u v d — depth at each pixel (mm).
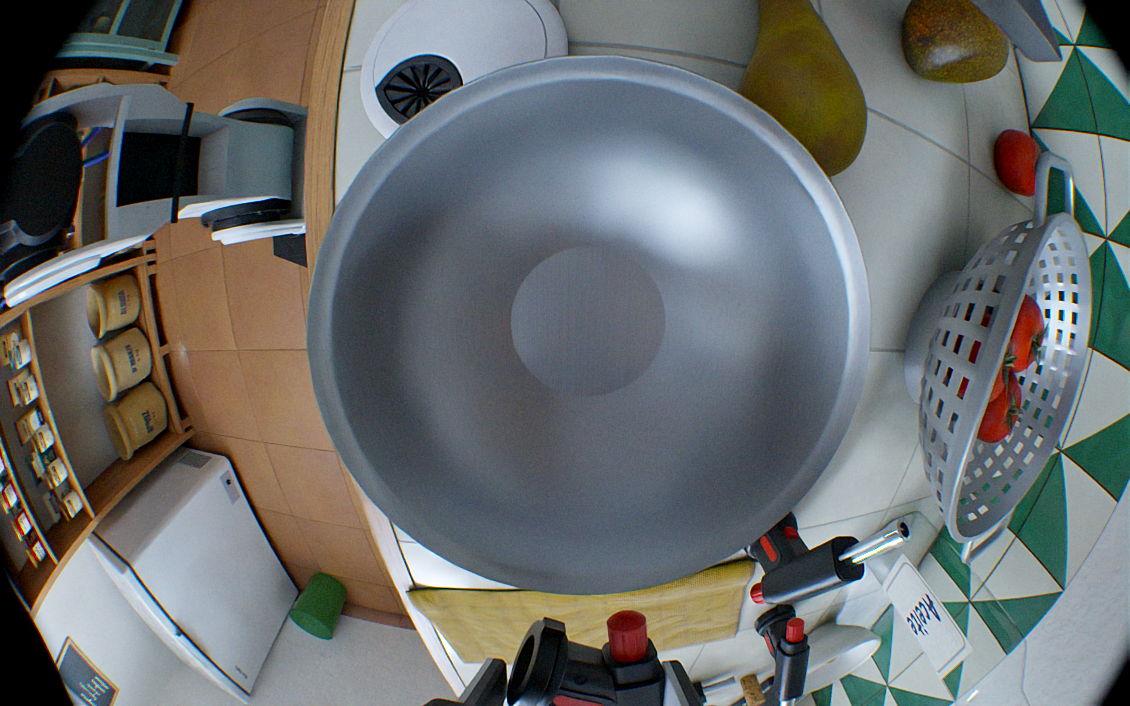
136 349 816
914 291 192
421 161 97
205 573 864
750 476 155
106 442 702
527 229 155
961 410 120
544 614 273
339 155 151
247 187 302
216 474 1075
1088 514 93
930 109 145
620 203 149
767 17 112
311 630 1292
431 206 121
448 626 277
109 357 653
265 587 1233
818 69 97
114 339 708
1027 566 155
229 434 1173
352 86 137
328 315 104
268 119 298
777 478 143
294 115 359
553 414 192
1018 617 139
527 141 116
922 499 268
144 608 489
